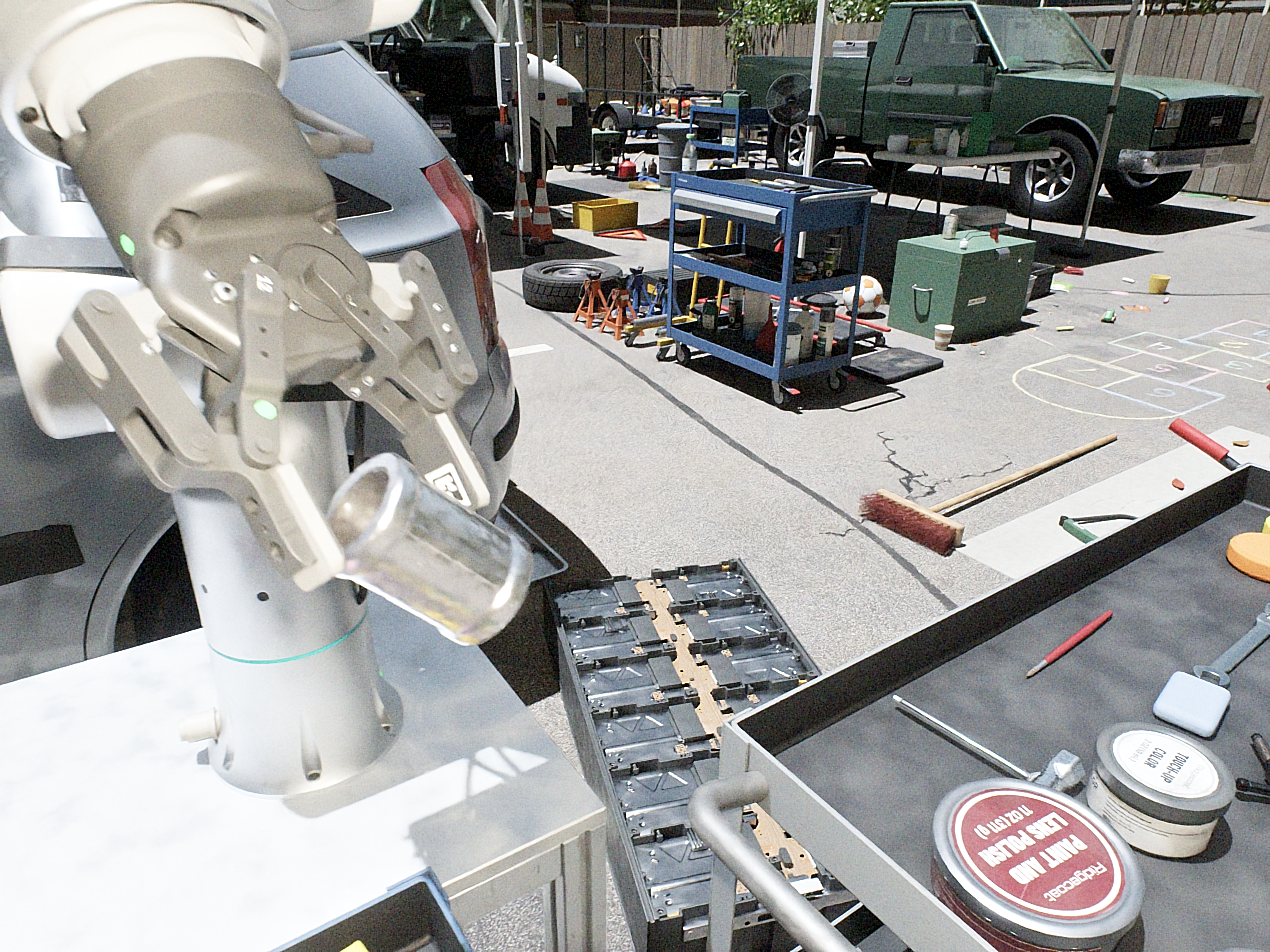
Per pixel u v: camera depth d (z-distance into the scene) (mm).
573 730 1861
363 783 714
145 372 256
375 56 8991
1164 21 9687
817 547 2623
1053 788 651
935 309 4519
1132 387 3952
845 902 1413
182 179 274
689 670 1872
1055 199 7905
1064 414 3639
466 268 1705
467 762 737
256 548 622
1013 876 548
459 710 795
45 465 1331
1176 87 7240
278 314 289
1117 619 884
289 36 437
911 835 635
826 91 9687
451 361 343
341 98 1545
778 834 1479
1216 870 611
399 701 793
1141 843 619
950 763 700
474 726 777
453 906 644
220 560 626
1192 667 816
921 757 706
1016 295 4708
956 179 10756
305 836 665
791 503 2879
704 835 578
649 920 1304
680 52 16268
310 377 315
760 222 3435
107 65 281
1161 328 4838
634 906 1391
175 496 624
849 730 733
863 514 2816
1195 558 995
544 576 2401
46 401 520
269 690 674
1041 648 839
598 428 3435
